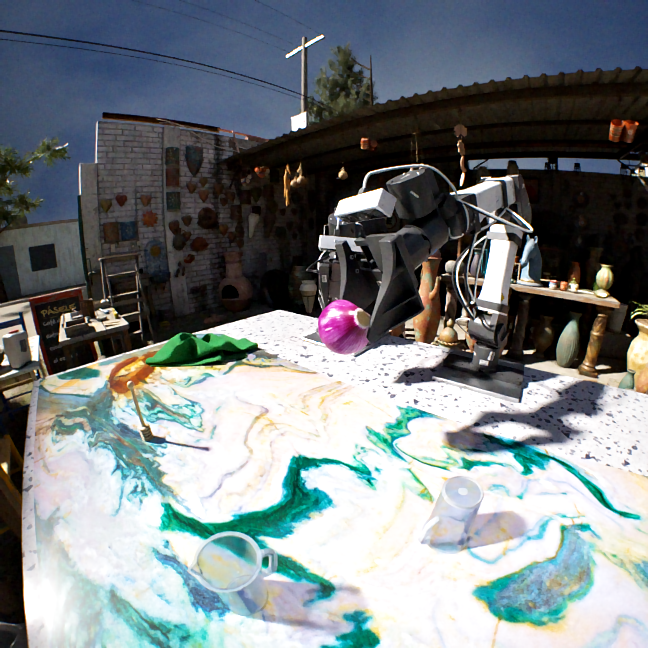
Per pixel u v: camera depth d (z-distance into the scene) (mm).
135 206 3613
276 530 270
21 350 957
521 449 366
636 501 217
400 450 400
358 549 246
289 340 874
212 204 4629
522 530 235
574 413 430
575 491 265
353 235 598
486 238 563
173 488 313
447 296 3171
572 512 237
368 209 306
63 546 191
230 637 151
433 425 453
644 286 3116
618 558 163
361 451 402
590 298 2061
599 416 405
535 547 210
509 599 166
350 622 170
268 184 5348
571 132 2523
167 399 527
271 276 4926
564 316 2796
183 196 4181
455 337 2293
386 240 298
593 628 115
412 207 350
